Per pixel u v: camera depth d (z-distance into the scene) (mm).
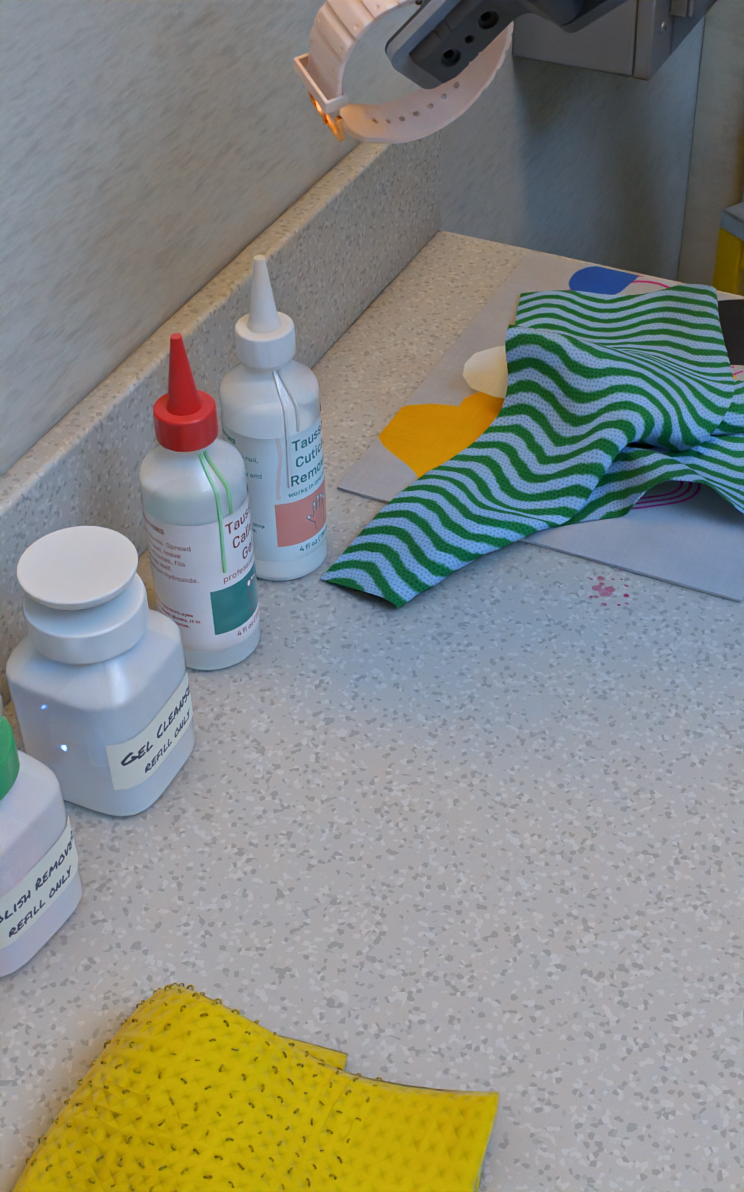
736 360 868
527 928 593
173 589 669
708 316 872
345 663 701
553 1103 538
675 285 928
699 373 826
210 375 769
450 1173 506
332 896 606
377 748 663
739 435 814
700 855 616
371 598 732
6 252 624
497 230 1133
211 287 767
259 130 780
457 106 548
